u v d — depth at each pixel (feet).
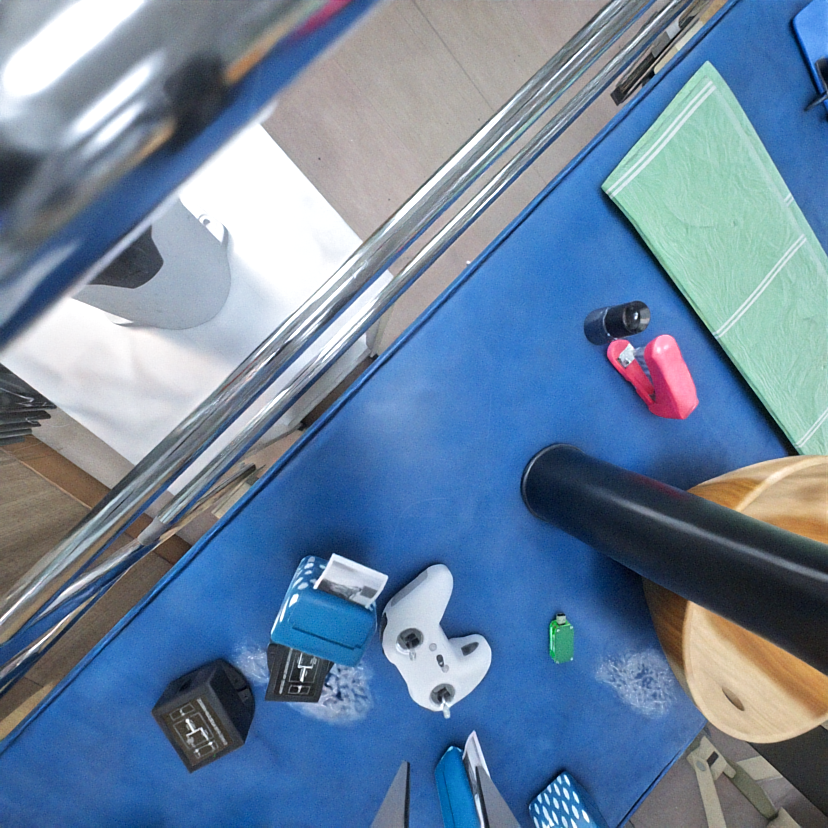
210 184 1.015
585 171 1.040
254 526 0.950
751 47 1.117
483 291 1.019
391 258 0.595
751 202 1.123
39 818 0.909
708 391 1.222
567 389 1.107
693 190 1.070
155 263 0.747
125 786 0.942
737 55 1.109
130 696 0.920
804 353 1.248
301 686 0.928
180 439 0.537
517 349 1.060
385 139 3.126
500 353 1.051
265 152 1.036
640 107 1.064
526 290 1.043
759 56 1.126
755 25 1.112
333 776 1.089
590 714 1.286
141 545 0.982
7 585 1.892
